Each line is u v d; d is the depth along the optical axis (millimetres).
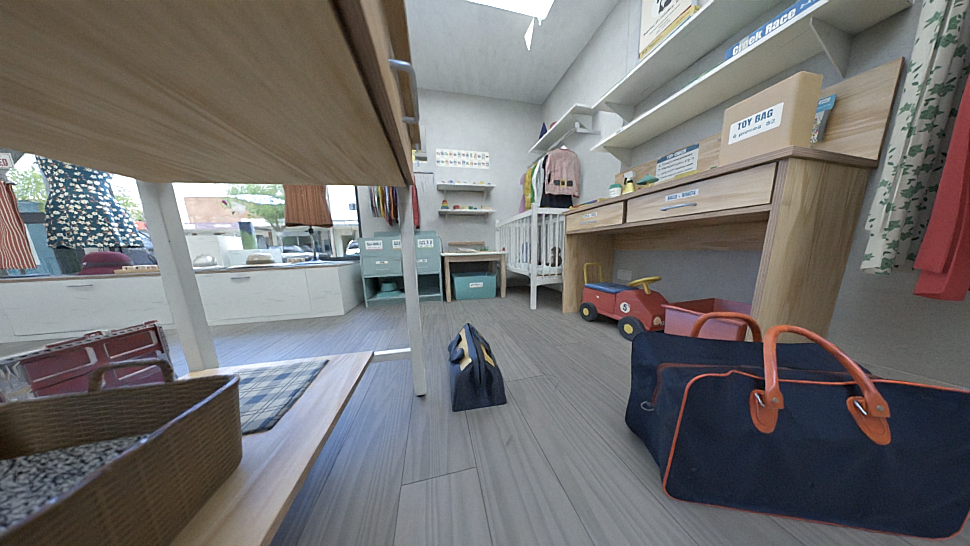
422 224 2372
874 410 300
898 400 305
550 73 2002
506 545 336
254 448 319
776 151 520
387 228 2296
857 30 604
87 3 135
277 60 186
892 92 560
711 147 965
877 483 310
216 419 257
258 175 455
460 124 2292
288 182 509
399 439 545
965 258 373
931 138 411
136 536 182
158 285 1380
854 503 324
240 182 492
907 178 415
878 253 433
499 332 1248
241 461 298
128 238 1612
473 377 621
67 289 1274
